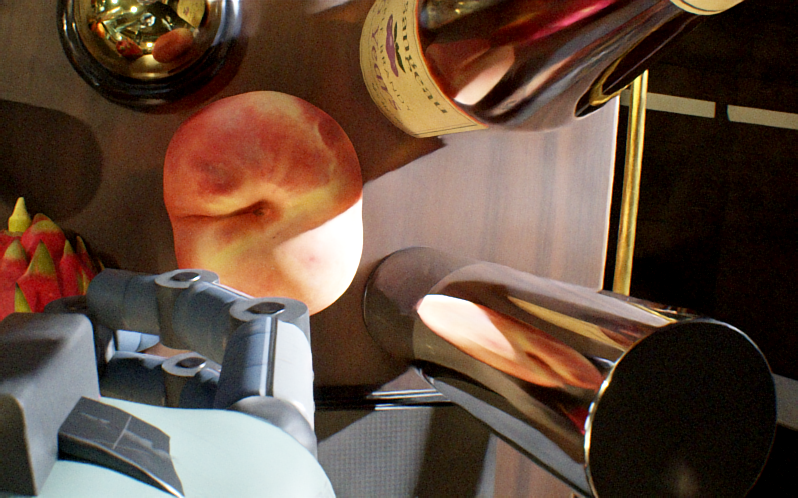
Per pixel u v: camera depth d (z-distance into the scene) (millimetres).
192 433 133
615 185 1331
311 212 360
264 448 135
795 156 1397
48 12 416
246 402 155
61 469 116
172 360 234
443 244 449
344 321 438
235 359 176
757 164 1381
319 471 141
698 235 1356
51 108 415
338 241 365
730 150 1372
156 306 225
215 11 394
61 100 416
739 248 1371
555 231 460
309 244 357
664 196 1346
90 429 122
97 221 418
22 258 346
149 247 422
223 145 355
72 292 355
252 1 434
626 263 414
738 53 1380
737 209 1372
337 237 365
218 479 125
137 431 127
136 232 421
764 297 1378
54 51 416
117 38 374
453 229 450
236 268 356
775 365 1381
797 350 1390
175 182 363
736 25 1381
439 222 448
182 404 222
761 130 1385
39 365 117
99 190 418
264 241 358
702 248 1357
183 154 361
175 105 426
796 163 1397
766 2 1395
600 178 465
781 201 1389
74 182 416
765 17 1393
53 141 415
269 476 130
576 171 463
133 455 121
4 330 129
